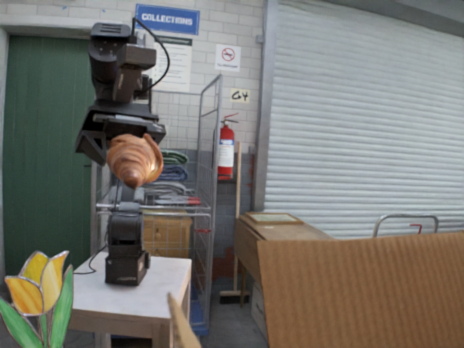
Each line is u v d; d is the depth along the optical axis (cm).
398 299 22.7
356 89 295.6
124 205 84.0
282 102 280.4
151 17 255.0
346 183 302.5
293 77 281.0
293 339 19.6
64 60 266.3
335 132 294.5
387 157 309.5
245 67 276.4
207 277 198.1
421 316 22.6
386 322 21.7
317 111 289.5
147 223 215.4
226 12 268.4
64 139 272.5
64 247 280.3
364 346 20.5
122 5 249.2
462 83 324.5
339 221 303.5
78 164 277.1
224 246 286.7
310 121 287.8
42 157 269.5
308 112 286.6
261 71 278.6
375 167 307.2
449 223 336.6
